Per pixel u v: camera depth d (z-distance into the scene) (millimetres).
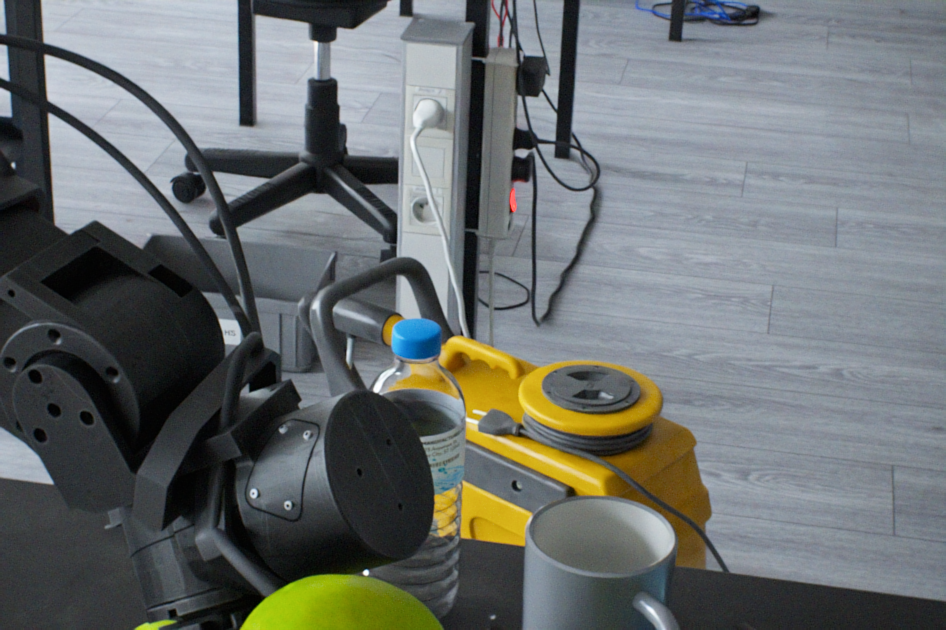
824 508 2665
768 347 3104
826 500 2684
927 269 3403
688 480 2151
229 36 4435
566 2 3684
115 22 4497
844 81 4308
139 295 706
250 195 3304
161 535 705
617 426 2061
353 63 4295
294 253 3096
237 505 682
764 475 2740
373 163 3438
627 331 3138
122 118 3931
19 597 1112
